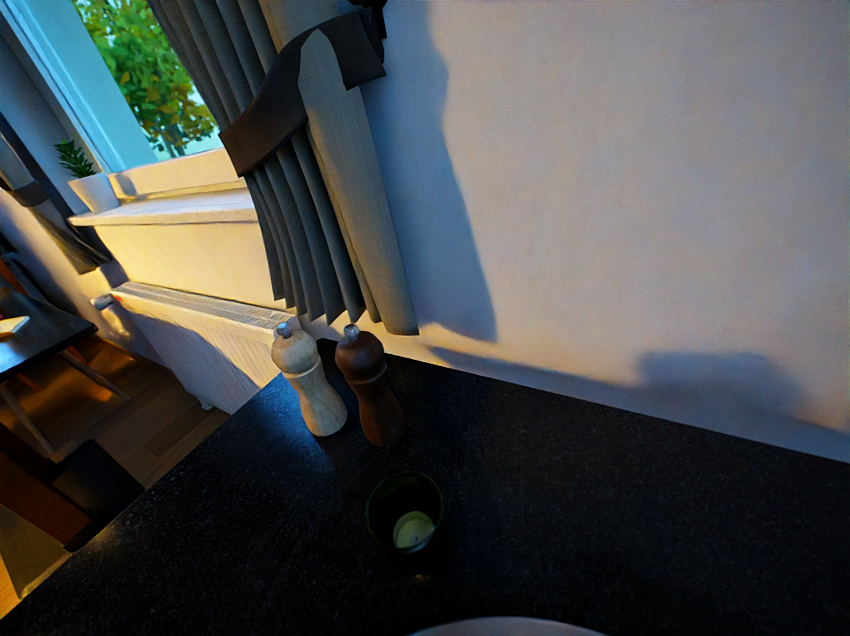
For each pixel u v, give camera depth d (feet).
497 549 1.004
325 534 1.147
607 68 1.084
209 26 1.346
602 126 1.171
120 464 5.145
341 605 0.974
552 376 1.887
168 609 1.063
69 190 4.390
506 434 1.308
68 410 6.646
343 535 1.132
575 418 1.301
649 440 1.171
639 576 0.886
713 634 0.776
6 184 4.215
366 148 1.454
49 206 4.212
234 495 1.347
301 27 1.238
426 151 1.542
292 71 1.296
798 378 1.287
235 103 1.543
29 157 4.168
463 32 1.225
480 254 1.693
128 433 5.694
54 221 4.202
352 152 1.456
